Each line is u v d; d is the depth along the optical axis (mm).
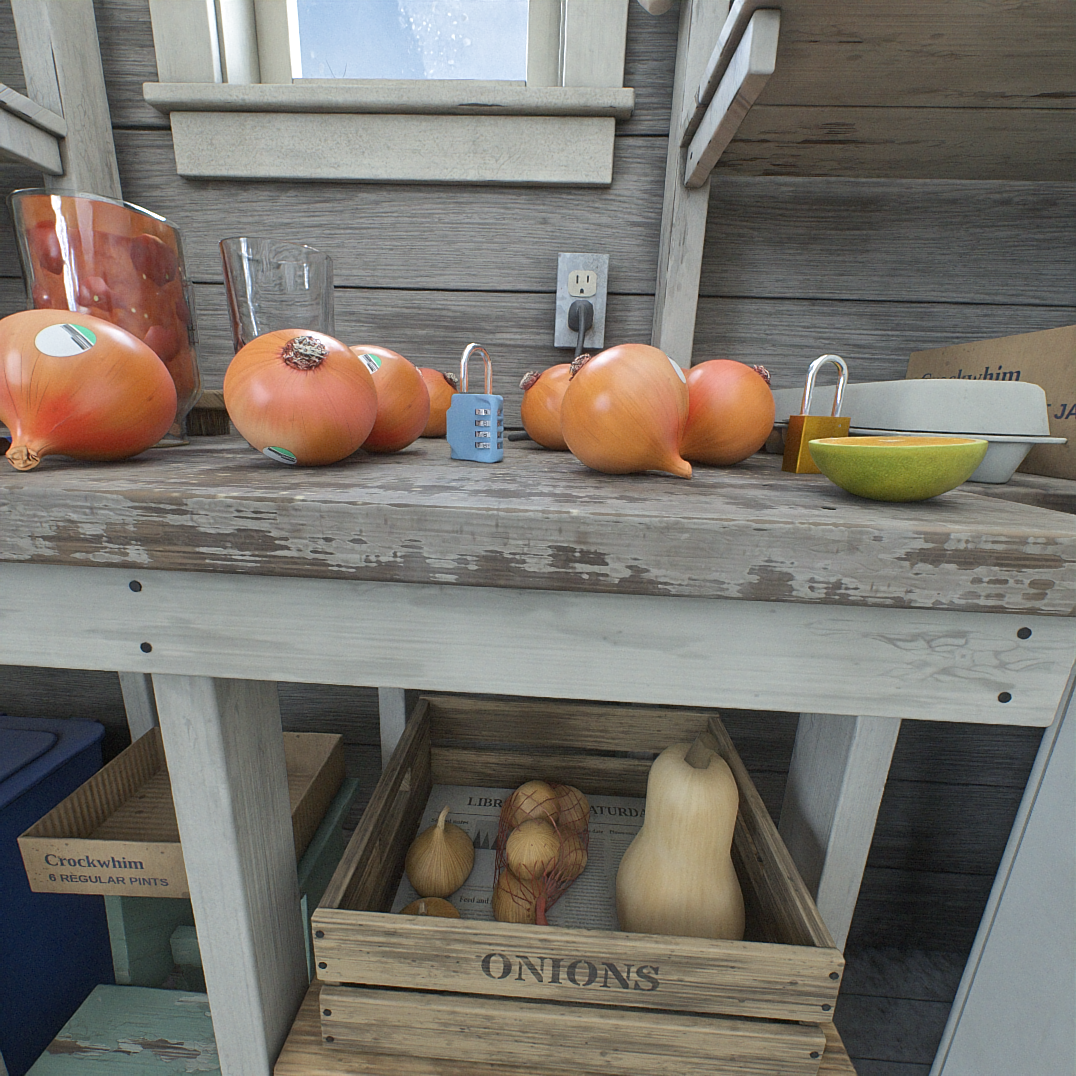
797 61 379
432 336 655
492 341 653
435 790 622
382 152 592
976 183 583
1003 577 202
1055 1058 308
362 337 660
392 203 618
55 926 627
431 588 244
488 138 583
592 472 336
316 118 586
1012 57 367
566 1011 358
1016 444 328
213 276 650
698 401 358
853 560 203
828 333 630
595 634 246
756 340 636
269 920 360
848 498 260
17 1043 591
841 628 238
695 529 204
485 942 340
